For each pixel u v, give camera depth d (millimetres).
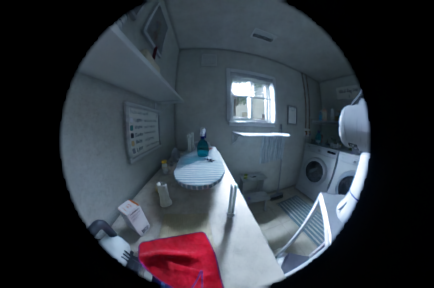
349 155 563
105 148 248
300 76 1322
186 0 306
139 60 177
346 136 98
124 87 310
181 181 403
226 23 638
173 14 448
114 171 285
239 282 79
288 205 1180
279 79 1297
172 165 808
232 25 662
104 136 244
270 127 1403
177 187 522
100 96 199
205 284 77
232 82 1342
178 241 204
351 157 526
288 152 1518
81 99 118
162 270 95
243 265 130
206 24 656
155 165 700
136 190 418
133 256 100
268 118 1500
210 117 1292
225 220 311
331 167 852
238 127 1351
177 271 102
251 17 503
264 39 805
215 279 93
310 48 628
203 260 150
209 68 1180
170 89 459
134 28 213
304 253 352
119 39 79
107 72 161
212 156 757
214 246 200
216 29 740
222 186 550
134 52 139
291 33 547
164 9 334
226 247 197
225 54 1161
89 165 163
